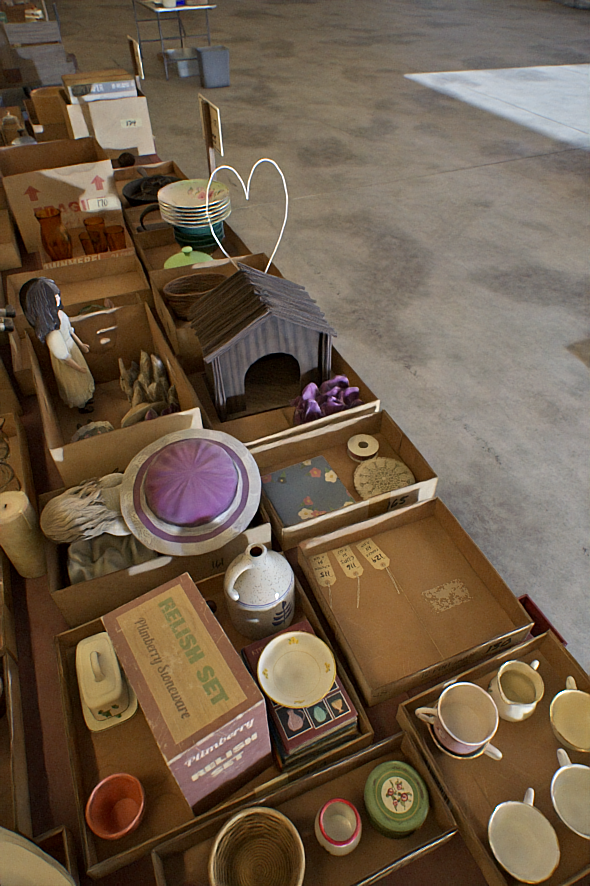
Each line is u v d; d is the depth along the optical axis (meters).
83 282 1.863
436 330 3.076
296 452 1.269
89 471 1.089
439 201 4.341
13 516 0.956
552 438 2.468
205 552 0.956
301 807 0.790
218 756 0.688
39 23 4.040
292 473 1.231
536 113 6.008
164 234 2.021
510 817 0.764
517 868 0.734
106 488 1.019
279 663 0.857
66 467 1.059
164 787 0.812
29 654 0.960
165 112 6.134
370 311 3.219
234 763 0.735
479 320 3.144
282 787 0.760
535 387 2.720
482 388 2.717
